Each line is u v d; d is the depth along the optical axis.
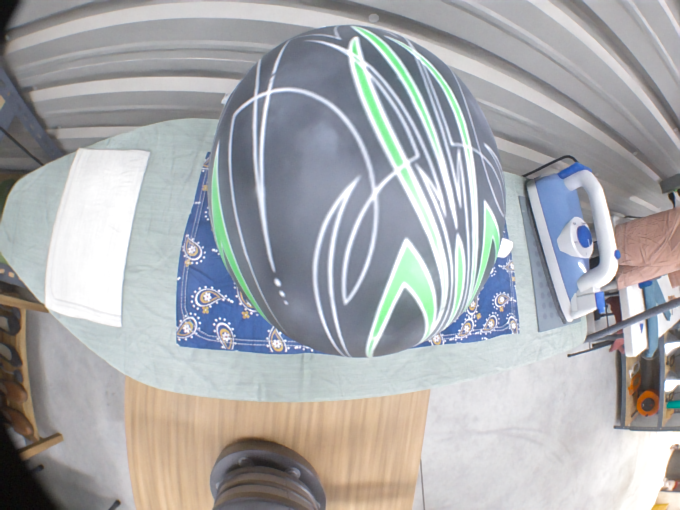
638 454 1.790
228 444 0.315
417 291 0.152
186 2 0.206
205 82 0.347
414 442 0.458
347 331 0.154
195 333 0.251
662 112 0.461
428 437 1.112
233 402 0.351
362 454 0.410
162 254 0.258
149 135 0.279
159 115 0.363
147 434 0.240
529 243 0.526
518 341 0.448
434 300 0.162
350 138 0.126
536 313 0.484
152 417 0.261
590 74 0.380
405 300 0.151
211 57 0.295
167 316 0.240
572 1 0.268
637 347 0.850
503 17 0.297
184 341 0.241
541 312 0.486
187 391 0.223
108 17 0.143
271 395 0.270
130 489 0.359
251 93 0.132
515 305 0.466
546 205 0.516
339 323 0.149
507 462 1.217
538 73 0.393
